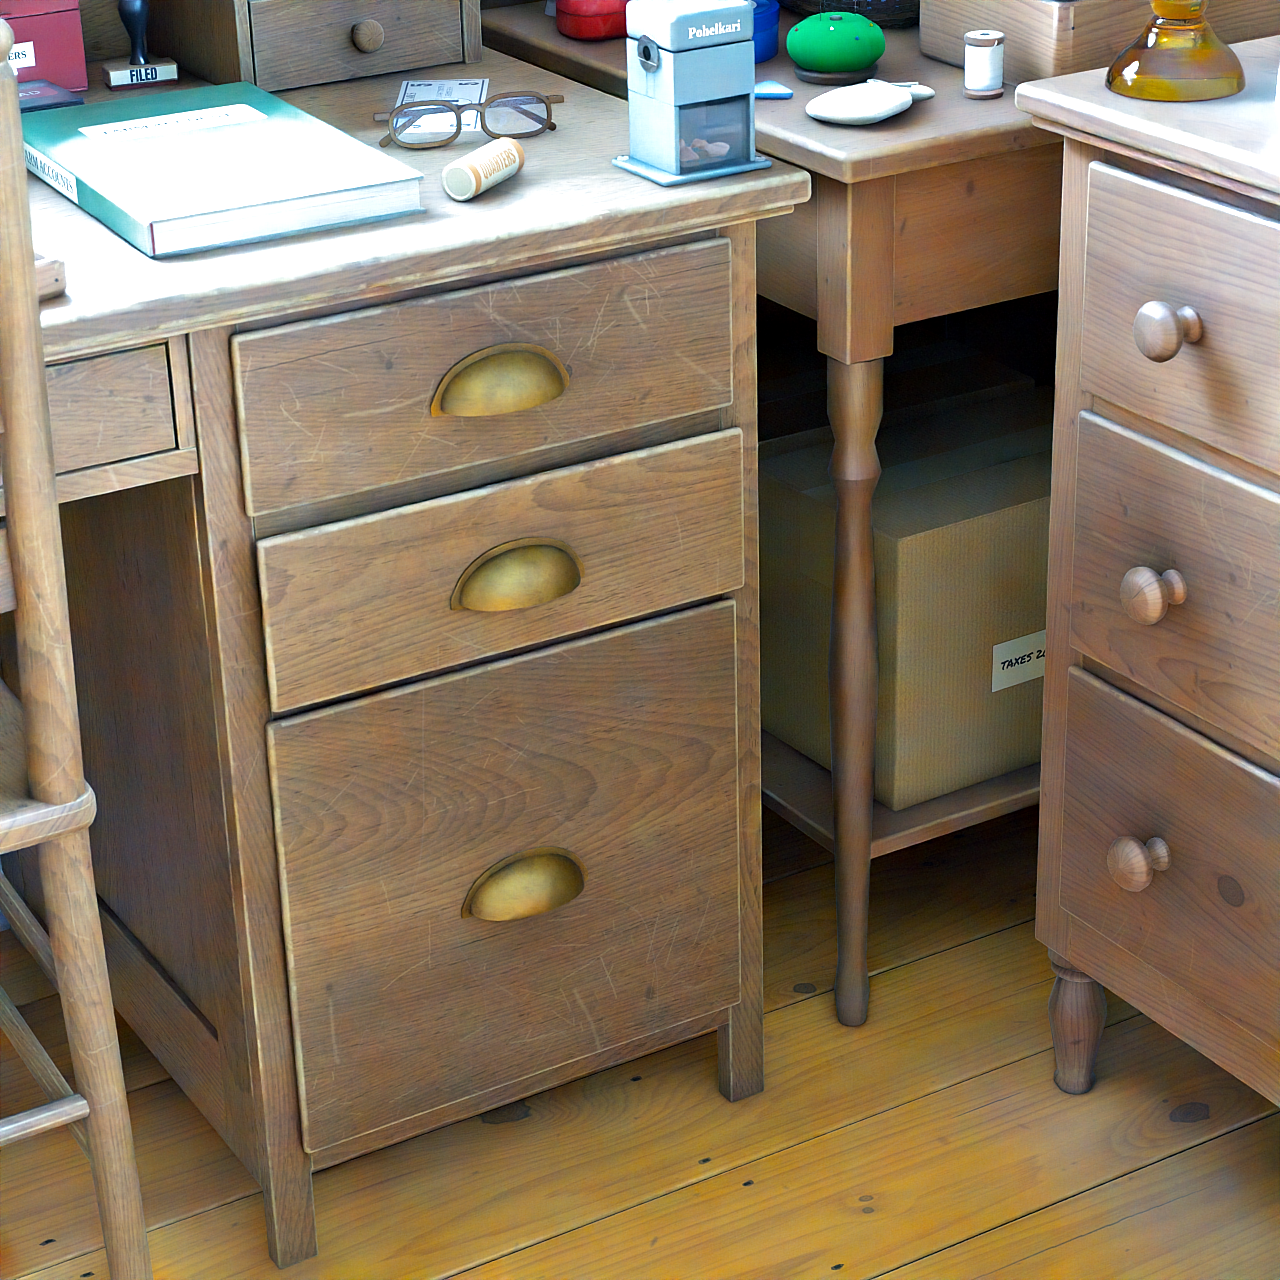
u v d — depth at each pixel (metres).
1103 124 1.850
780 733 2.436
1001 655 2.320
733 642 2.059
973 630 2.294
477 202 1.872
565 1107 2.236
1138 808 2.026
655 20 1.872
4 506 1.740
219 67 2.167
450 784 1.972
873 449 2.124
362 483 1.851
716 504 1.992
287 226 1.812
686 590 2.005
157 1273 2.058
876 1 2.288
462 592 1.902
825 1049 2.301
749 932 2.179
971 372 2.566
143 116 2.002
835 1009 2.356
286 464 1.817
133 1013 2.230
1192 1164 2.146
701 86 1.885
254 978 1.955
